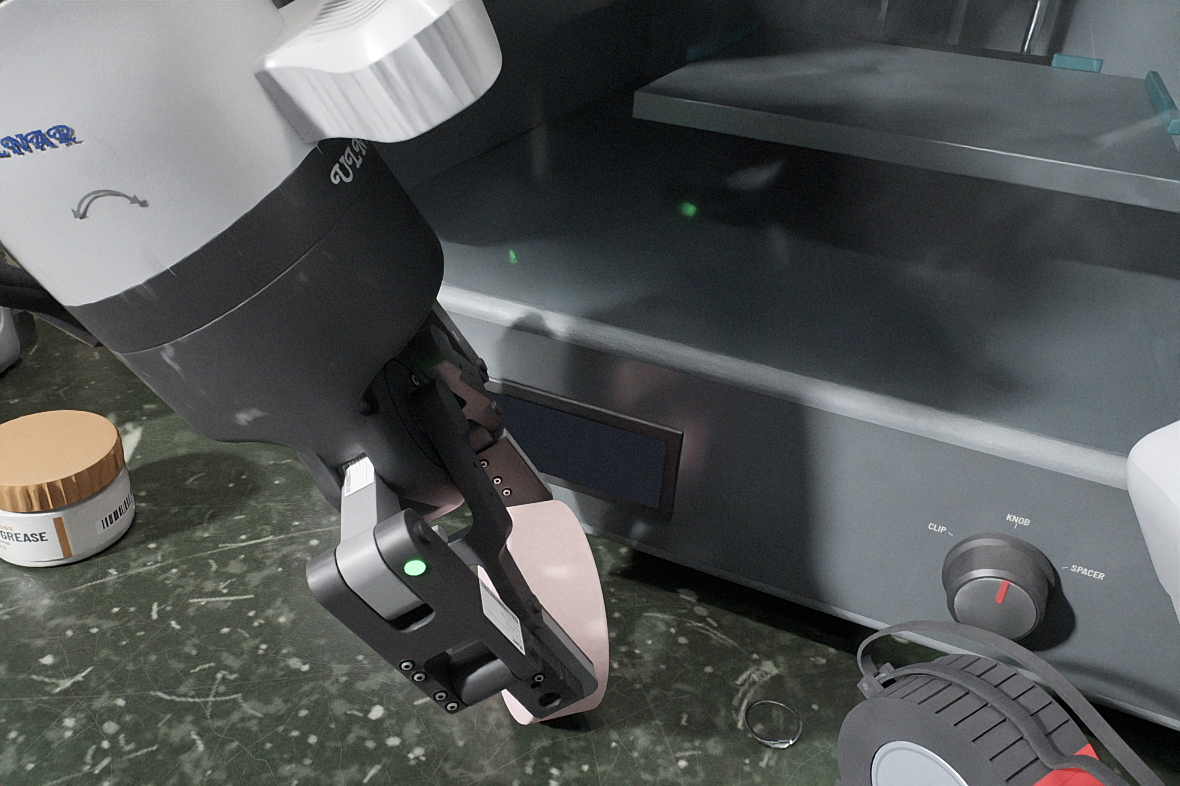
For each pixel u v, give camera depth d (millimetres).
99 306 183
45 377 474
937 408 295
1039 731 235
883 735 258
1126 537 281
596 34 593
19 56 153
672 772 295
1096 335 350
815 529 325
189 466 417
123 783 279
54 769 282
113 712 301
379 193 202
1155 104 427
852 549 322
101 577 353
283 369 193
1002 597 285
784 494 324
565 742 302
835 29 538
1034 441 283
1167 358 337
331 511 396
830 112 379
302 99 178
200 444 432
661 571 377
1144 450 156
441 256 222
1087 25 569
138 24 159
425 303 210
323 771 287
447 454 230
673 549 355
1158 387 317
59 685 309
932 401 298
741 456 324
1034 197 495
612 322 333
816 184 490
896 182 503
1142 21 557
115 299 180
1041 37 581
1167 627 288
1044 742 234
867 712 261
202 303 181
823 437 307
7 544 348
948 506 300
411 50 154
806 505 322
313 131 183
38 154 160
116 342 192
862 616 334
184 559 365
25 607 338
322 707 308
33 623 331
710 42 465
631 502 351
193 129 167
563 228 410
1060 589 297
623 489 349
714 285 367
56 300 194
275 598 350
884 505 310
